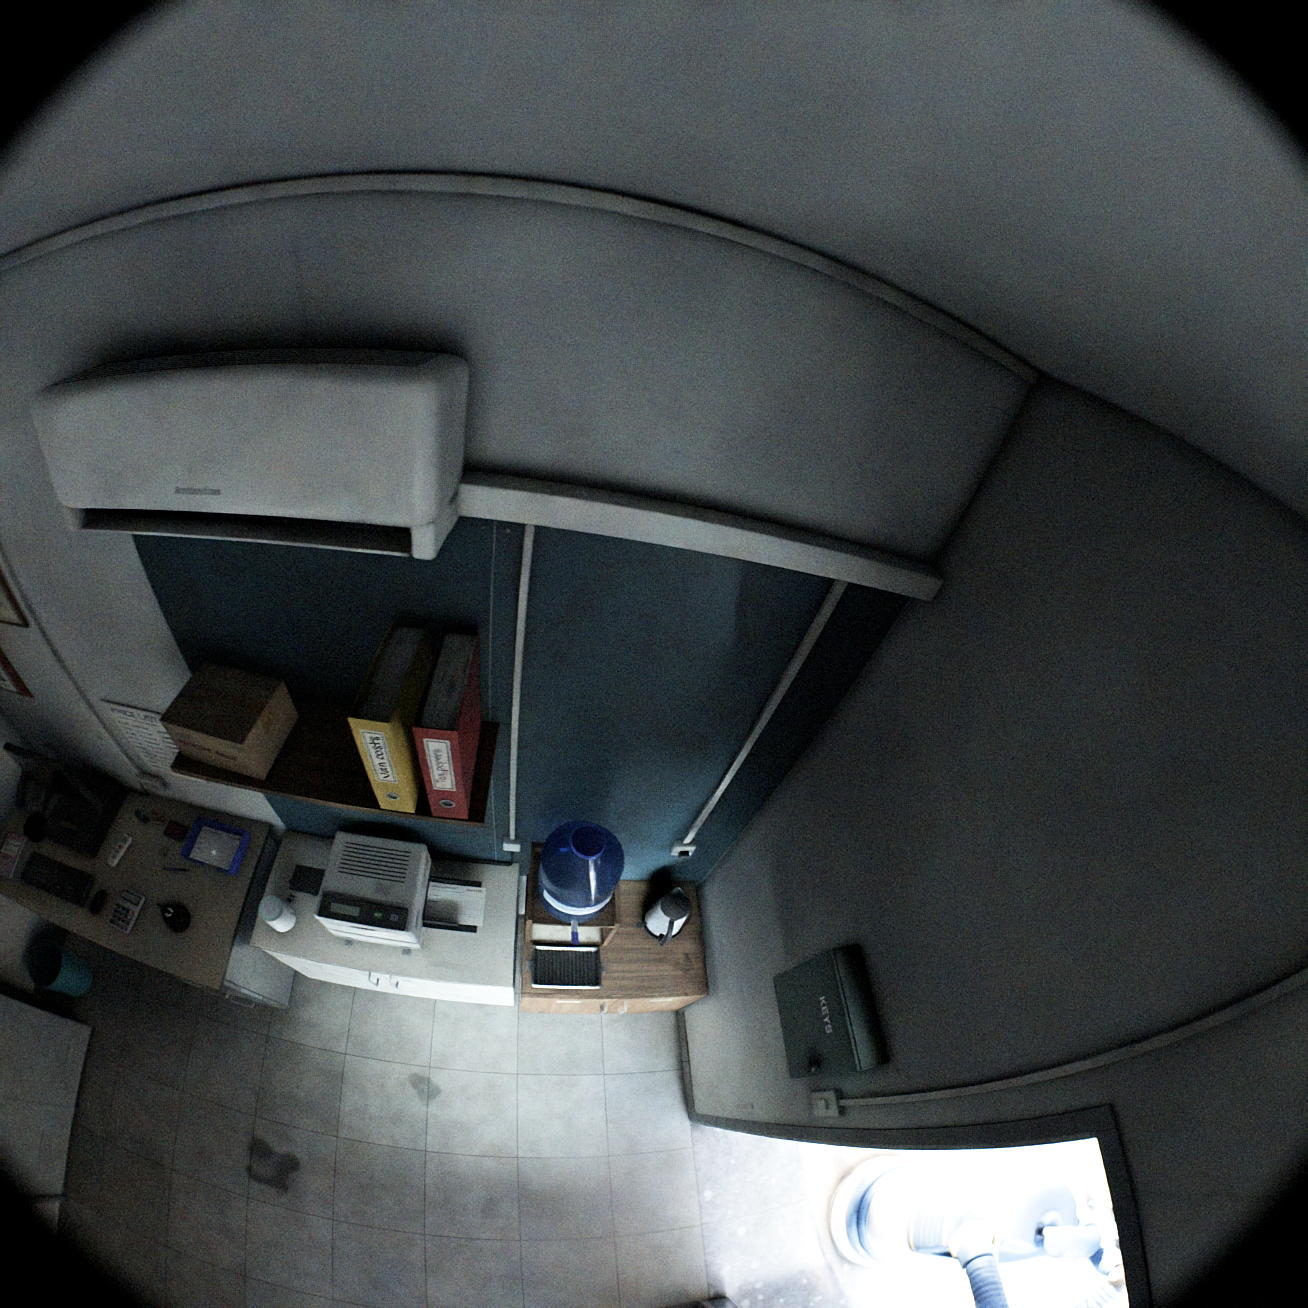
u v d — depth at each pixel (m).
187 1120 0.956
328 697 1.090
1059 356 0.457
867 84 0.113
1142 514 0.485
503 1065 1.691
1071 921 0.517
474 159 0.364
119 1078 0.908
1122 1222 0.196
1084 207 0.123
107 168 0.138
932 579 0.910
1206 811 0.360
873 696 1.127
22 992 0.766
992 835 0.714
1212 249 0.081
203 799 1.435
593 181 0.435
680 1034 1.963
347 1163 1.141
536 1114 1.557
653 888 1.974
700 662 1.106
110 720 1.088
